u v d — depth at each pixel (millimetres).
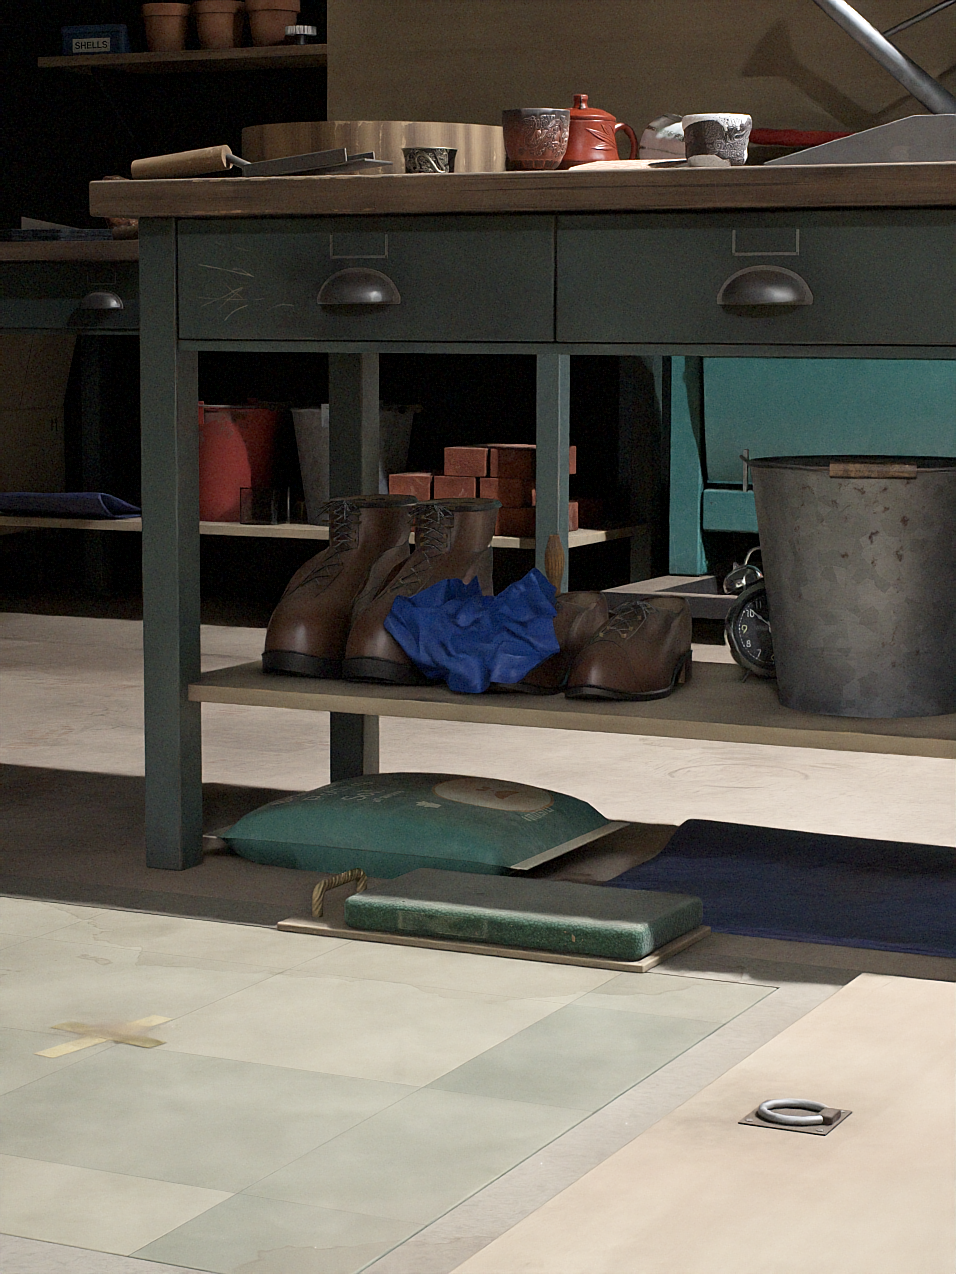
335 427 3471
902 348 2675
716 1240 1824
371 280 2904
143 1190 1979
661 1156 2006
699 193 2703
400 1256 1842
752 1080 2206
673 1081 2265
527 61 3376
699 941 2774
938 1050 2299
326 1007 2504
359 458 3460
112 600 6072
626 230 2784
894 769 3835
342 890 3014
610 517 5715
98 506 5557
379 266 2914
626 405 5671
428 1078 2272
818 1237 1830
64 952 2717
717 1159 1999
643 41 3306
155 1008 2498
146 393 3062
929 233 2645
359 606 3211
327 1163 2043
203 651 5156
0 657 5055
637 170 2730
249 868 3131
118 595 6178
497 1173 2021
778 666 2941
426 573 3156
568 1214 1875
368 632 3069
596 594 3230
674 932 2722
